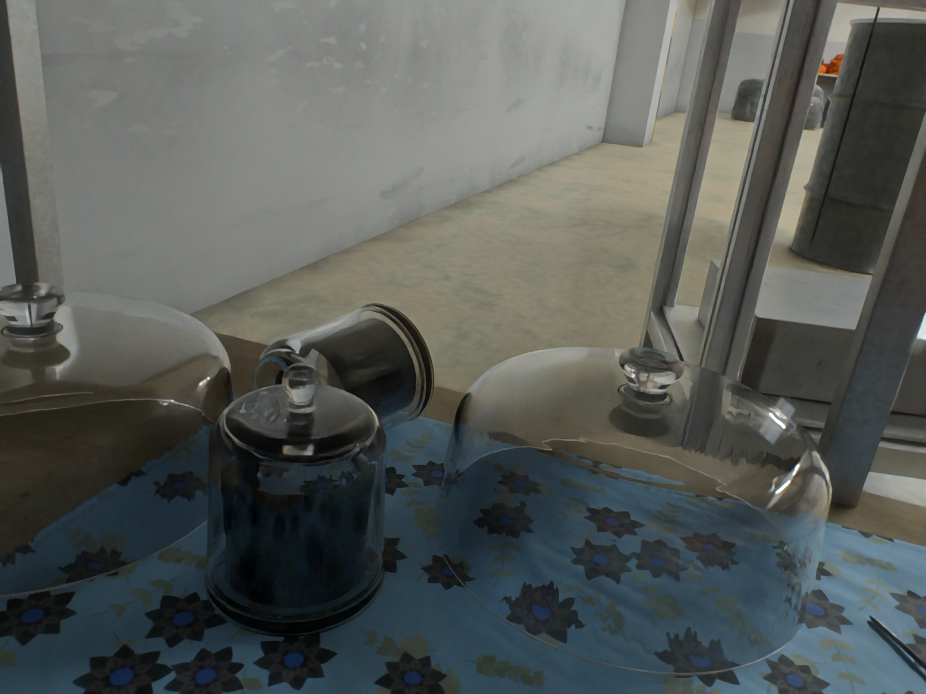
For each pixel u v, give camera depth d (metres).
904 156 2.181
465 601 0.507
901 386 0.910
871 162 2.231
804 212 2.476
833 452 0.670
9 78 0.842
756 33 13.253
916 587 0.575
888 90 2.162
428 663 0.452
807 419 0.877
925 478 0.864
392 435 0.712
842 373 0.677
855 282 1.120
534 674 0.453
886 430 0.871
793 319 0.904
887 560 0.605
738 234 0.785
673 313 1.215
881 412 0.645
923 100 2.120
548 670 0.457
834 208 2.338
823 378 0.917
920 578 0.586
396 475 0.646
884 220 2.252
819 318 0.920
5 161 0.884
